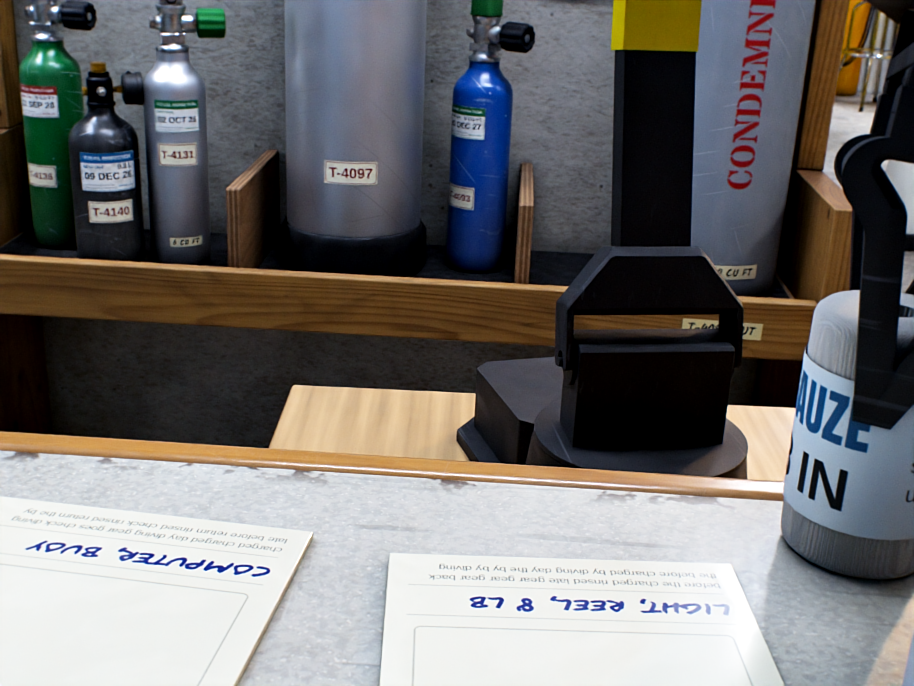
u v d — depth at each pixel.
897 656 0.304
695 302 0.644
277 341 1.810
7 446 0.399
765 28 1.411
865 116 6.876
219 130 1.697
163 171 1.534
